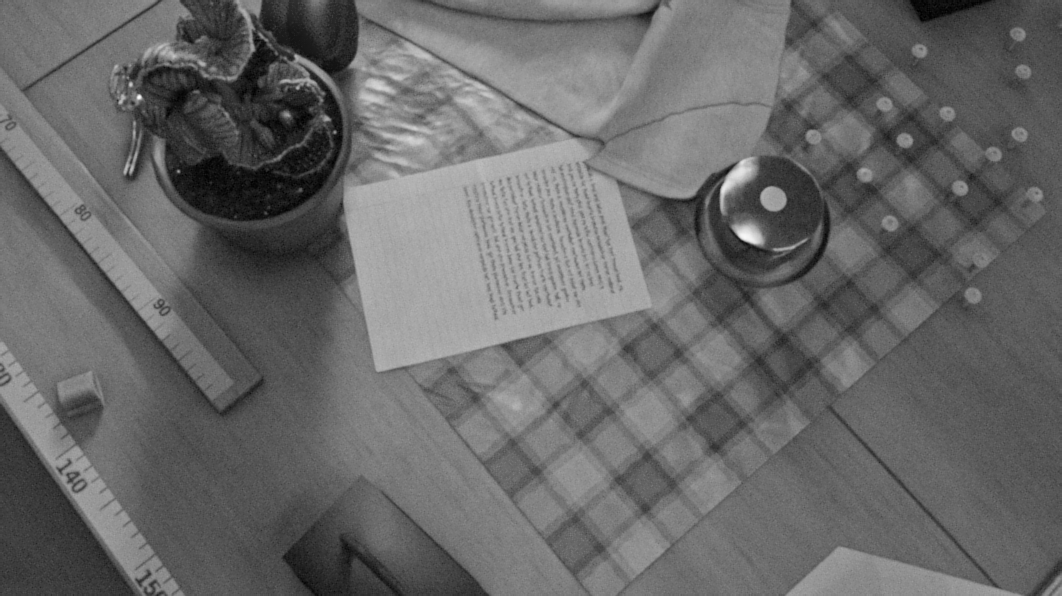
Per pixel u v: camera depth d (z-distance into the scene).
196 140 0.751
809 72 0.965
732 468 0.856
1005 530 0.846
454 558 0.833
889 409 0.874
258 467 0.852
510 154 0.936
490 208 0.919
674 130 0.943
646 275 0.905
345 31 0.916
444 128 0.943
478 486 0.850
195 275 0.900
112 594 1.423
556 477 0.852
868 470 0.858
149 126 0.791
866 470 0.858
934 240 0.918
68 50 0.962
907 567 0.835
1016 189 0.933
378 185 0.925
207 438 0.859
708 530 0.842
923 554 0.839
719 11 0.969
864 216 0.924
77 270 0.900
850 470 0.858
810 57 0.970
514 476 0.852
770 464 0.859
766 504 0.849
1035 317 0.899
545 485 0.850
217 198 0.827
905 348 0.889
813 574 0.832
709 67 0.963
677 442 0.862
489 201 0.921
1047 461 0.863
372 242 0.909
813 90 0.960
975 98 0.960
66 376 0.872
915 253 0.914
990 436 0.868
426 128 0.943
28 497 1.460
